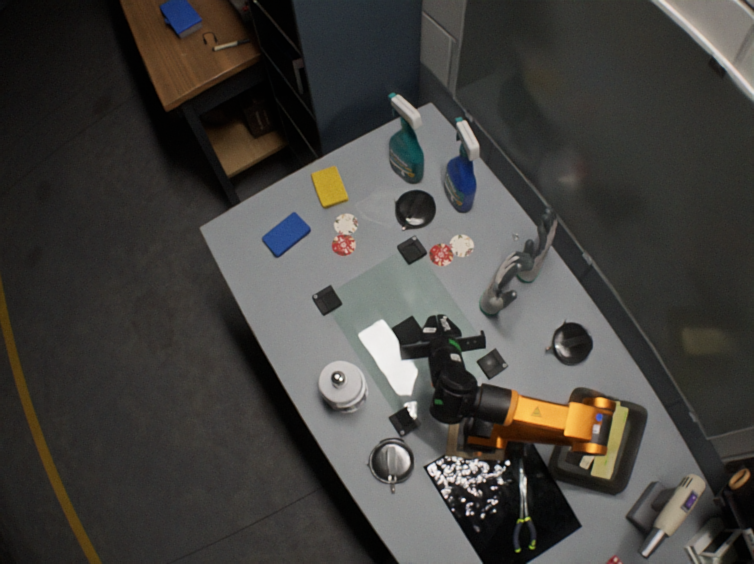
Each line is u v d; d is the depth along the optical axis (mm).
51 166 2577
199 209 2416
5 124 2766
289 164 2488
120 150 2578
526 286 1286
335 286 1298
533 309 1264
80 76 2849
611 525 1057
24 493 1887
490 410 761
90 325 2215
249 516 1908
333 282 1302
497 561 1044
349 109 1421
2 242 2406
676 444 1118
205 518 1900
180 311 2233
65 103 2765
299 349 1243
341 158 1432
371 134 1459
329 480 1965
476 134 1378
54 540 1808
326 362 1231
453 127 1463
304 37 1091
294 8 997
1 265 2351
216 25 1675
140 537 1853
